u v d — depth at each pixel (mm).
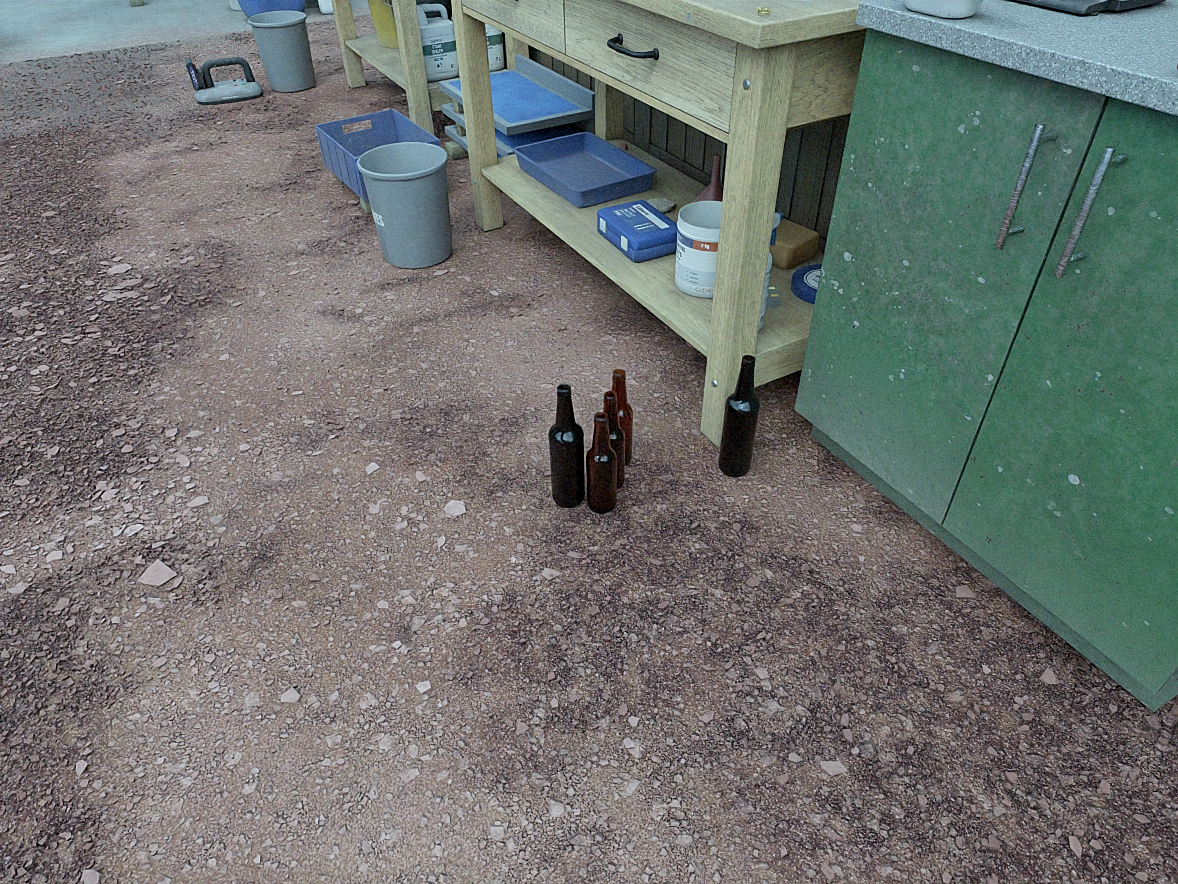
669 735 1249
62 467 1751
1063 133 1017
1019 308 1154
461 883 1087
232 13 5065
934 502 1432
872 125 1274
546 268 2419
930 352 1325
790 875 1089
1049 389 1156
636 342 2101
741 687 1306
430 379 1989
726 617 1421
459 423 1856
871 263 1373
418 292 2321
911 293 1319
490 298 2289
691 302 1842
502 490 1679
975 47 1055
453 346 2101
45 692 1325
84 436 1841
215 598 1466
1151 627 1140
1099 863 1096
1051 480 1204
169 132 3402
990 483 1307
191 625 1424
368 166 2360
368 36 3742
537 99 2859
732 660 1353
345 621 1426
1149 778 1186
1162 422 1030
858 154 1319
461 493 1675
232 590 1486
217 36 4631
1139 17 1088
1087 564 1198
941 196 1206
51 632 1419
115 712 1295
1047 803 1157
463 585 1485
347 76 3821
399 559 1535
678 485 1683
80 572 1521
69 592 1487
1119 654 1201
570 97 2865
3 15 5124
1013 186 1100
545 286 2338
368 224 2679
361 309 2243
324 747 1242
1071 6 1100
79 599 1476
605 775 1201
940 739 1238
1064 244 1064
